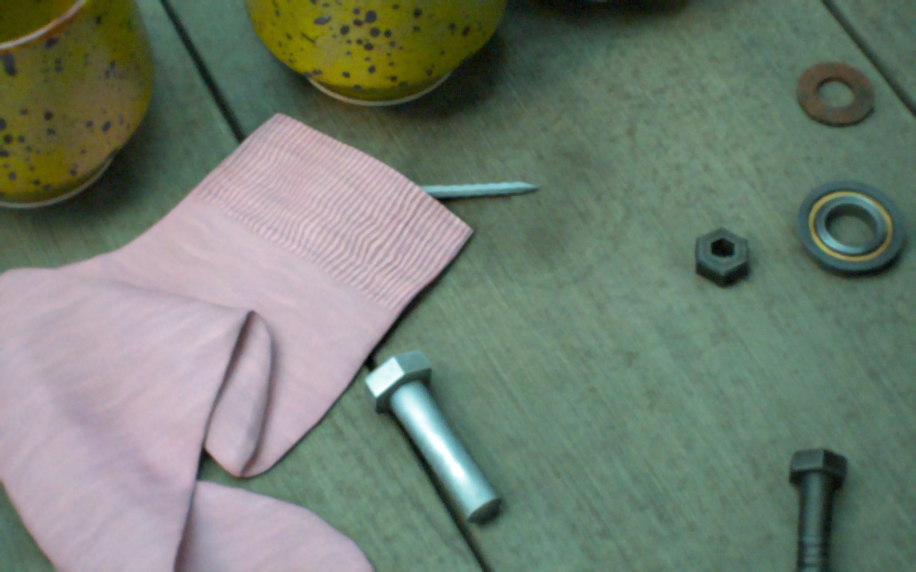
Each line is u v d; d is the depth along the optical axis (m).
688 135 0.663
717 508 0.586
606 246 0.638
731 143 0.661
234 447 0.587
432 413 0.588
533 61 0.681
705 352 0.616
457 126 0.665
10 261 0.635
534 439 0.599
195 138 0.662
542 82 0.675
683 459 0.596
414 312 0.624
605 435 0.600
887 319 0.623
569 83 0.675
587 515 0.585
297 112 0.668
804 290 0.629
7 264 0.634
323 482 0.591
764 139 0.662
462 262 0.635
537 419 0.603
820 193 0.641
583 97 0.672
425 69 0.636
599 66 0.679
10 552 0.578
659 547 0.579
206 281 0.627
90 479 0.573
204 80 0.677
